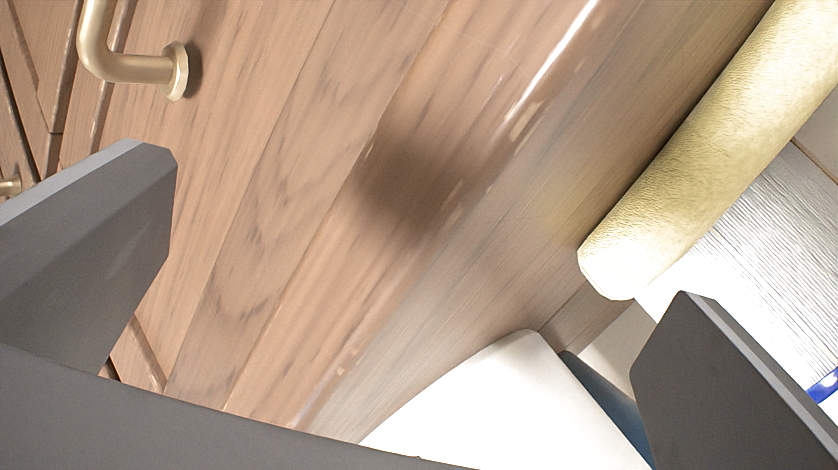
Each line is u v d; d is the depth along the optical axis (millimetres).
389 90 128
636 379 98
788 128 129
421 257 109
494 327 194
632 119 122
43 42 324
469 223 107
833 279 190
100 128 258
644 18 88
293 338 138
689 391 83
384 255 114
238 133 180
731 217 210
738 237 208
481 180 99
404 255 111
